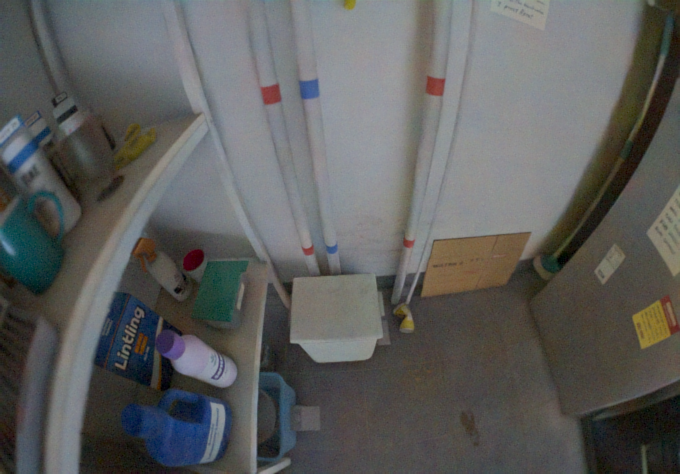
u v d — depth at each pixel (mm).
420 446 675
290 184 542
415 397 797
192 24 312
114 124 427
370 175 641
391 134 551
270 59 340
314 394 825
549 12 282
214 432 385
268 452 577
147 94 399
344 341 671
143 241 517
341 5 330
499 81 436
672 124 213
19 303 133
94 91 343
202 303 582
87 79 313
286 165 503
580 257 638
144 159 301
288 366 898
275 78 369
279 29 356
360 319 691
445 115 512
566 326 690
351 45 393
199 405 390
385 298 1077
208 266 658
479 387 789
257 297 692
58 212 167
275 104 401
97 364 321
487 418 704
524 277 1080
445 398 782
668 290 276
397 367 879
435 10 284
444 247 876
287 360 913
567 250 1005
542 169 625
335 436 721
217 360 471
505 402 730
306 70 357
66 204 197
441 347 914
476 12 259
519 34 342
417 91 470
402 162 613
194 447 312
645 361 311
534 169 627
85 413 290
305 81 372
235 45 367
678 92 160
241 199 594
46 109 246
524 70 405
